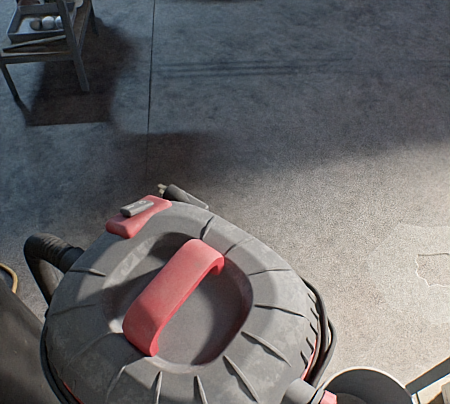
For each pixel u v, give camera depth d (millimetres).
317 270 1634
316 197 1824
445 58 2378
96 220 1747
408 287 1591
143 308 393
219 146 1977
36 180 1857
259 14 2580
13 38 2008
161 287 405
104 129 2030
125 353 404
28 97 2154
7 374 634
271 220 1757
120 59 2325
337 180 1876
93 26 2413
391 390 1196
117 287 455
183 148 1968
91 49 2375
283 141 1999
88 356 408
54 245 645
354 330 1504
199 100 2146
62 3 1782
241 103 2137
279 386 420
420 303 1557
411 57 2373
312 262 1653
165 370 396
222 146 1977
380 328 1508
